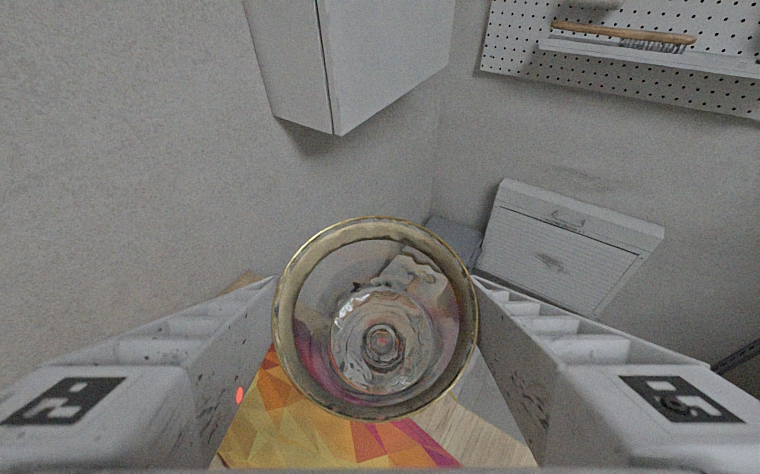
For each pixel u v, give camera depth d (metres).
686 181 0.840
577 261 1.096
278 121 0.568
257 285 0.136
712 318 1.015
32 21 0.296
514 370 0.098
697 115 0.753
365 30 0.440
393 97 0.561
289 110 0.518
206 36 0.420
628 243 0.958
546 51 0.823
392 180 1.023
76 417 0.059
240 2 0.439
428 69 0.624
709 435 0.055
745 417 0.059
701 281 0.967
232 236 0.583
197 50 0.418
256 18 0.441
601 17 0.727
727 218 0.838
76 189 0.371
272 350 0.520
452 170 1.235
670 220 0.916
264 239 0.654
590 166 0.950
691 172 0.823
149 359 0.089
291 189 0.662
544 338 0.089
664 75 0.726
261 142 0.556
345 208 0.859
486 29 0.889
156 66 0.388
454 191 1.290
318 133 0.663
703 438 0.055
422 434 0.431
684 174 0.834
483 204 1.248
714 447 0.054
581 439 0.066
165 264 0.497
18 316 0.372
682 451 0.054
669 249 0.964
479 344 0.131
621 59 0.677
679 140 0.798
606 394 0.065
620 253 0.993
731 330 1.004
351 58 0.438
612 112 0.841
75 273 0.403
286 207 0.670
